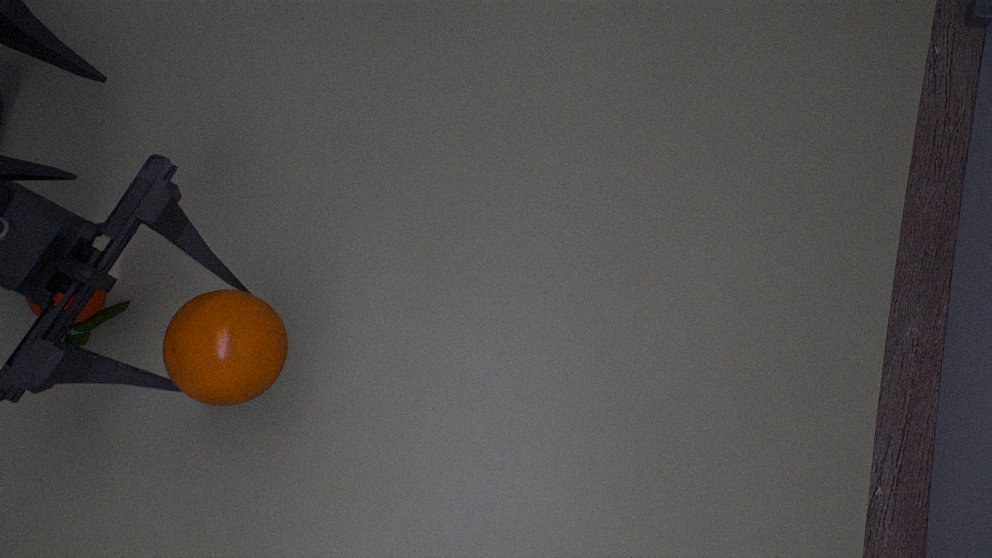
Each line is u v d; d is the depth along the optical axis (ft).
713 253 2.539
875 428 2.415
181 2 2.751
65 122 2.651
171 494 2.377
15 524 2.363
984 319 2.285
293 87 2.680
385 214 2.575
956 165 2.606
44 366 1.717
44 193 2.595
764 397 2.433
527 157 2.619
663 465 2.387
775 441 2.402
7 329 2.494
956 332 2.416
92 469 2.396
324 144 2.632
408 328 2.487
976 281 2.372
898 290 2.512
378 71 2.692
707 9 2.737
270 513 2.362
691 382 2.444
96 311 2.420
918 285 2.516
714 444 2.401
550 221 2.567
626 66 2.692
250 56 2.706
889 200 2.576
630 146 2.625
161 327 2.493
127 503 2.373
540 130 2.640
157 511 2.367
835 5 2.735
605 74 2.686
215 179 2.605
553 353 2.466
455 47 2.712
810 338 2.474
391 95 2.672
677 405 2.428
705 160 2.612
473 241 2.552
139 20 2.735
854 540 2.338
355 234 2.560
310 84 2.682
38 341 1.733
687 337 2.476
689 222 2.563
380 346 2.474
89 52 2.708
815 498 2.365
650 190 2.589
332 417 2.425
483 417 2.422
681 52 2.702
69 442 2.414
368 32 2.726
